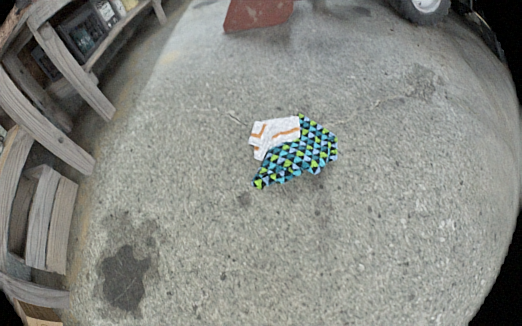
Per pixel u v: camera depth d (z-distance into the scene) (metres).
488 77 0.695
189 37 1.294
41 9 0.387
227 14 1.085
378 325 0.371
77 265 0.595
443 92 0.703
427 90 0.724
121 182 0.757
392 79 0.788
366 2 1.281
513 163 0.399
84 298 0.522
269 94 0.850
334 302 0.439
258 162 0.695
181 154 0.770
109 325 0.467
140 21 1.840
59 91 0.846
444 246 0.421
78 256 0.615
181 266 0.559
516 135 0.435
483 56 0.813
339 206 0.571
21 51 0.635
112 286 0.544
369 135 0.669
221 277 0.527
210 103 0.885
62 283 0.555
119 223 0.665
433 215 0.481
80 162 0.753
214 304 0.490
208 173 0.707
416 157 0.589
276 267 0.519
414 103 0.702
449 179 0.518
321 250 0.519
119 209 0.695
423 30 1.002
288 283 0.491
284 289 0.484
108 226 0.665
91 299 0.520
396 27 1.031
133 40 1.553
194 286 0.523
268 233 0.571
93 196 0.749
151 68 1.169
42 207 0.564
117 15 1.092
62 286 0.548
